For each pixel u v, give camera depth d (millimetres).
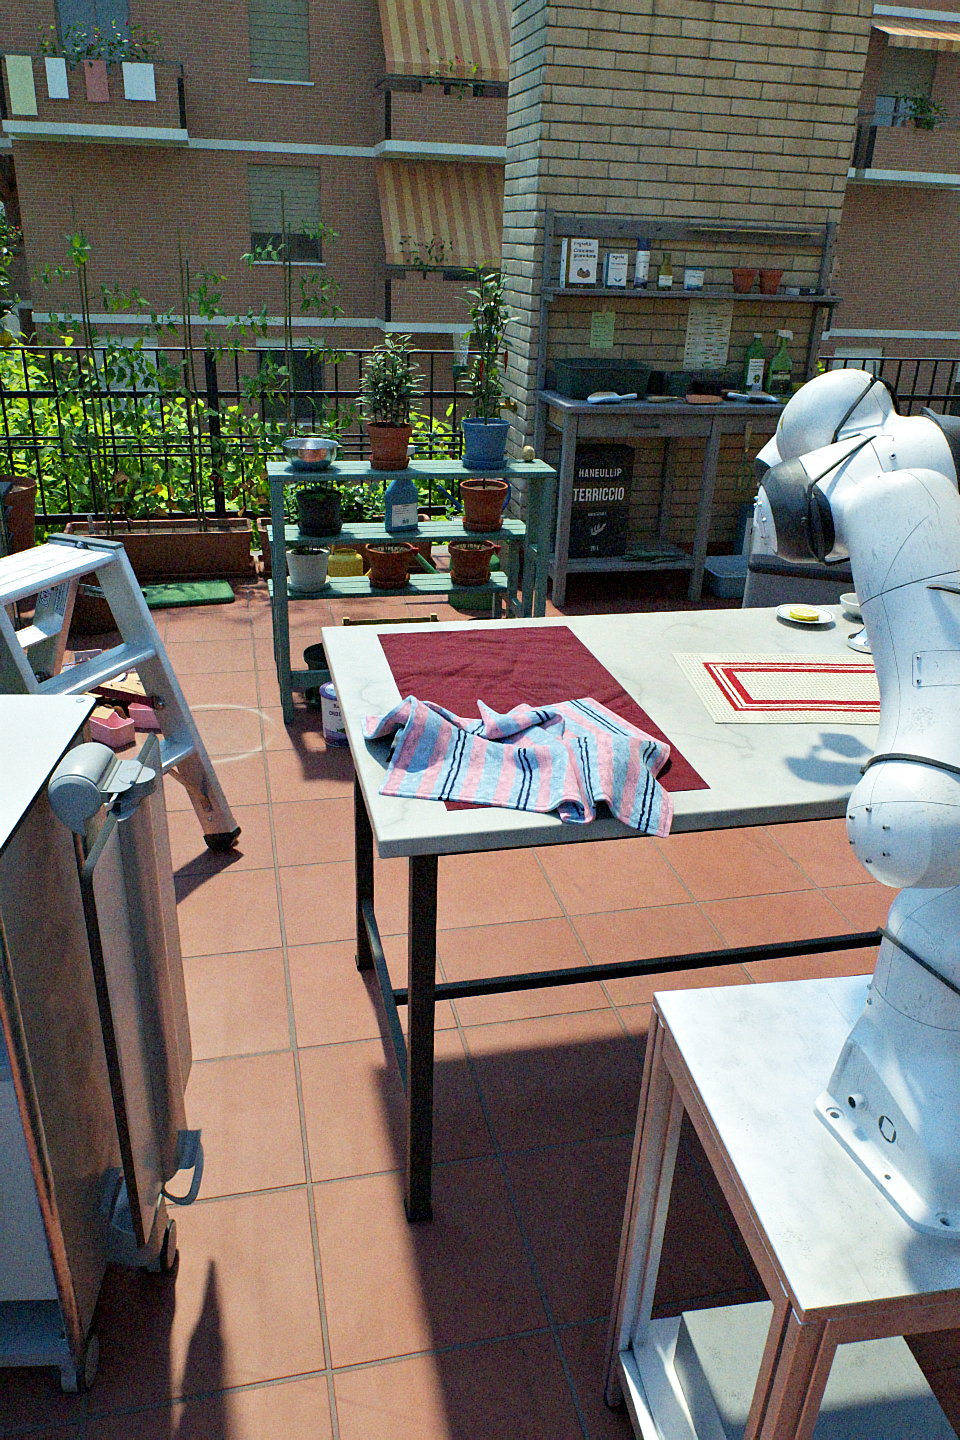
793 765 1557
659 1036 1154
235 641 4057
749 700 1767
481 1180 1784
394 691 1755
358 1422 1411
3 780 1196
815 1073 1062
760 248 4590
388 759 1528
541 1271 1630
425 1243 1668
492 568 4429
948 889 927
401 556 3692
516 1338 1528
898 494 886
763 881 2655
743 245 4569
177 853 2679
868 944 2149
